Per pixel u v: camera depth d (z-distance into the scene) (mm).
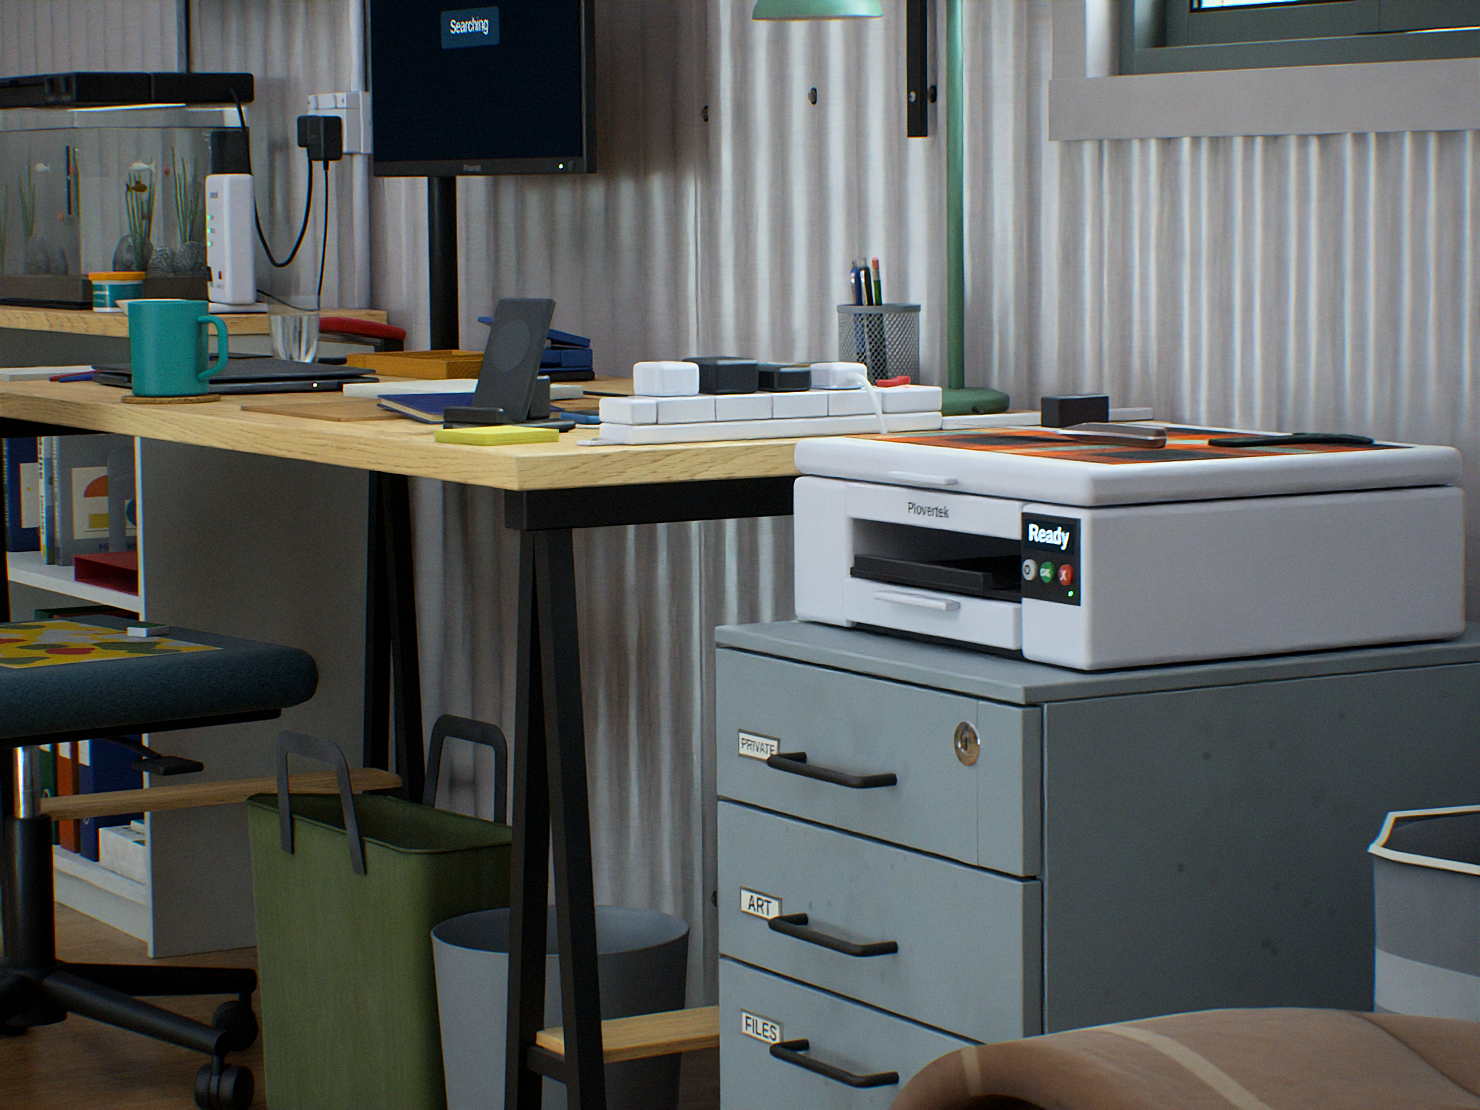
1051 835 2683
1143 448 2878
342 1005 3674
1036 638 2756
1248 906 2778
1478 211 3045
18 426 4383
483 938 3566
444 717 3801
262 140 5195
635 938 3575
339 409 3612
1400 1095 1410
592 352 4170
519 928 3213
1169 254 3409
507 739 4620
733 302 4100
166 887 4699
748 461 3148
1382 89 3121
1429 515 2856
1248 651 2780
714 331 4116
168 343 3808
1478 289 3051
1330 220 3212
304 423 3468
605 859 4428
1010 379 3646
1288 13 3338
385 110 4414
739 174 4081
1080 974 2706
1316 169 3231
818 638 2949
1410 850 2634
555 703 3130
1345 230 3183
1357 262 3180
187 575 4681
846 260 3897
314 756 3652
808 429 3206
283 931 3767
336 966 3677
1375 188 3166
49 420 3981
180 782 4698
